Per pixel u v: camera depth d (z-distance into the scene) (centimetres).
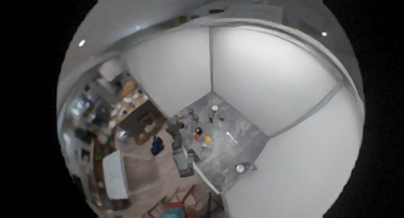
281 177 24.0
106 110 89.5
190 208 71.9
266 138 86.5
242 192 38.9
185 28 46.6
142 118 144.3
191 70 87.1
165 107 94.5
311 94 27.2
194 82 103.2
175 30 43.2
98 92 93.5
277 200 13.2
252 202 23.1
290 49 26.4
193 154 69.6
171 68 68.7
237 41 53.2
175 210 38.8
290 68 33.7
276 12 20.2
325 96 17.1
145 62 47.1
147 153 139.6
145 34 152.7
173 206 46.5
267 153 61.7
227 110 117.0
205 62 92.3
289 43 24.4
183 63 74.0
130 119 131.6
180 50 61.8
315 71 18.7
